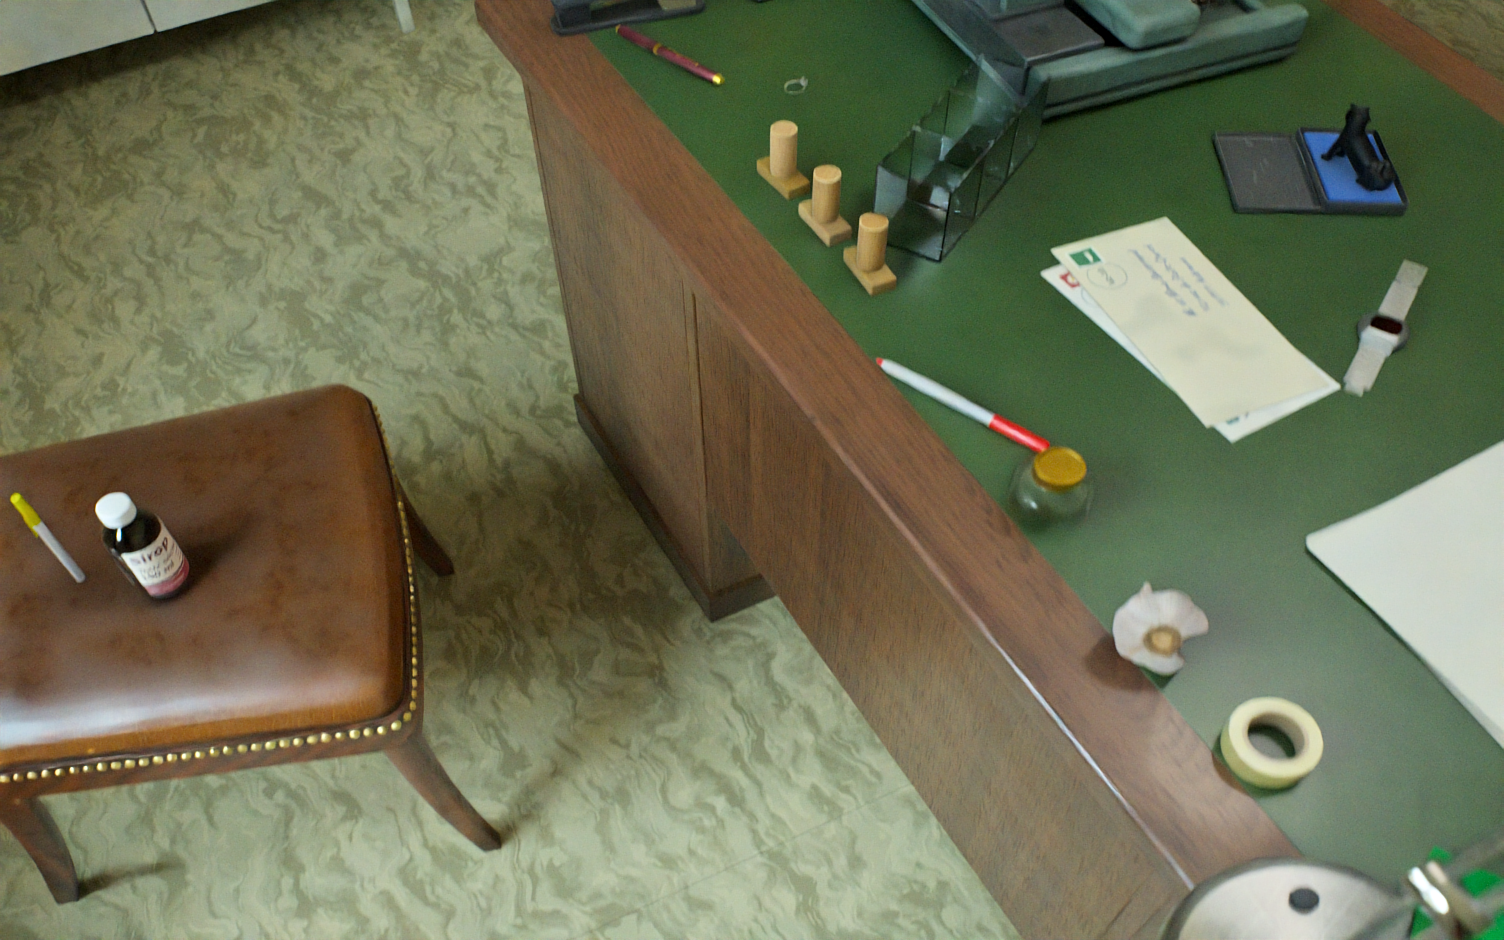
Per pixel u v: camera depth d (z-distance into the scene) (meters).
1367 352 1.043
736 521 1.457
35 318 2.117
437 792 1.397
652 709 1.681
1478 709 0.845
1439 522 0.938
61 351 2.071
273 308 2.129
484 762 1.634
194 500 1.326
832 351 1.047
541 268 2.185
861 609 1.204
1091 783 0.837
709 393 1.334
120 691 1.194
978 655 1.003
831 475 1.120
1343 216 1.148
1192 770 0.824
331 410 1.413
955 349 1.047
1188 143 1.210
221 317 2.117
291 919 1.508
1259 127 1.225
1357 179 1.156
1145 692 0.858
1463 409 1.009
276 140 2.400
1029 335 1.057
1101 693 0.858
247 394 2.013
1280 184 1.171
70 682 1.196
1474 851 0.500
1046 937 1.146
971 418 1.003
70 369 2.046
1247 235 1.132
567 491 1.898
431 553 1.748
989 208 1.152
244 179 2.331
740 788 1.614
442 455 1.939
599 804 1.600
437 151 2.377
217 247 2.220
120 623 1.234
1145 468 0.973
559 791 1.611
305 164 2.356
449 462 1.931
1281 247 1.122
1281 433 0.994
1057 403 1.012
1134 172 1.183
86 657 1.209
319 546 1.293
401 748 1.288
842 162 1.191
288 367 2.048
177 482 1.339
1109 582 0.911
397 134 2.408
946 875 1.545
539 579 1.804
